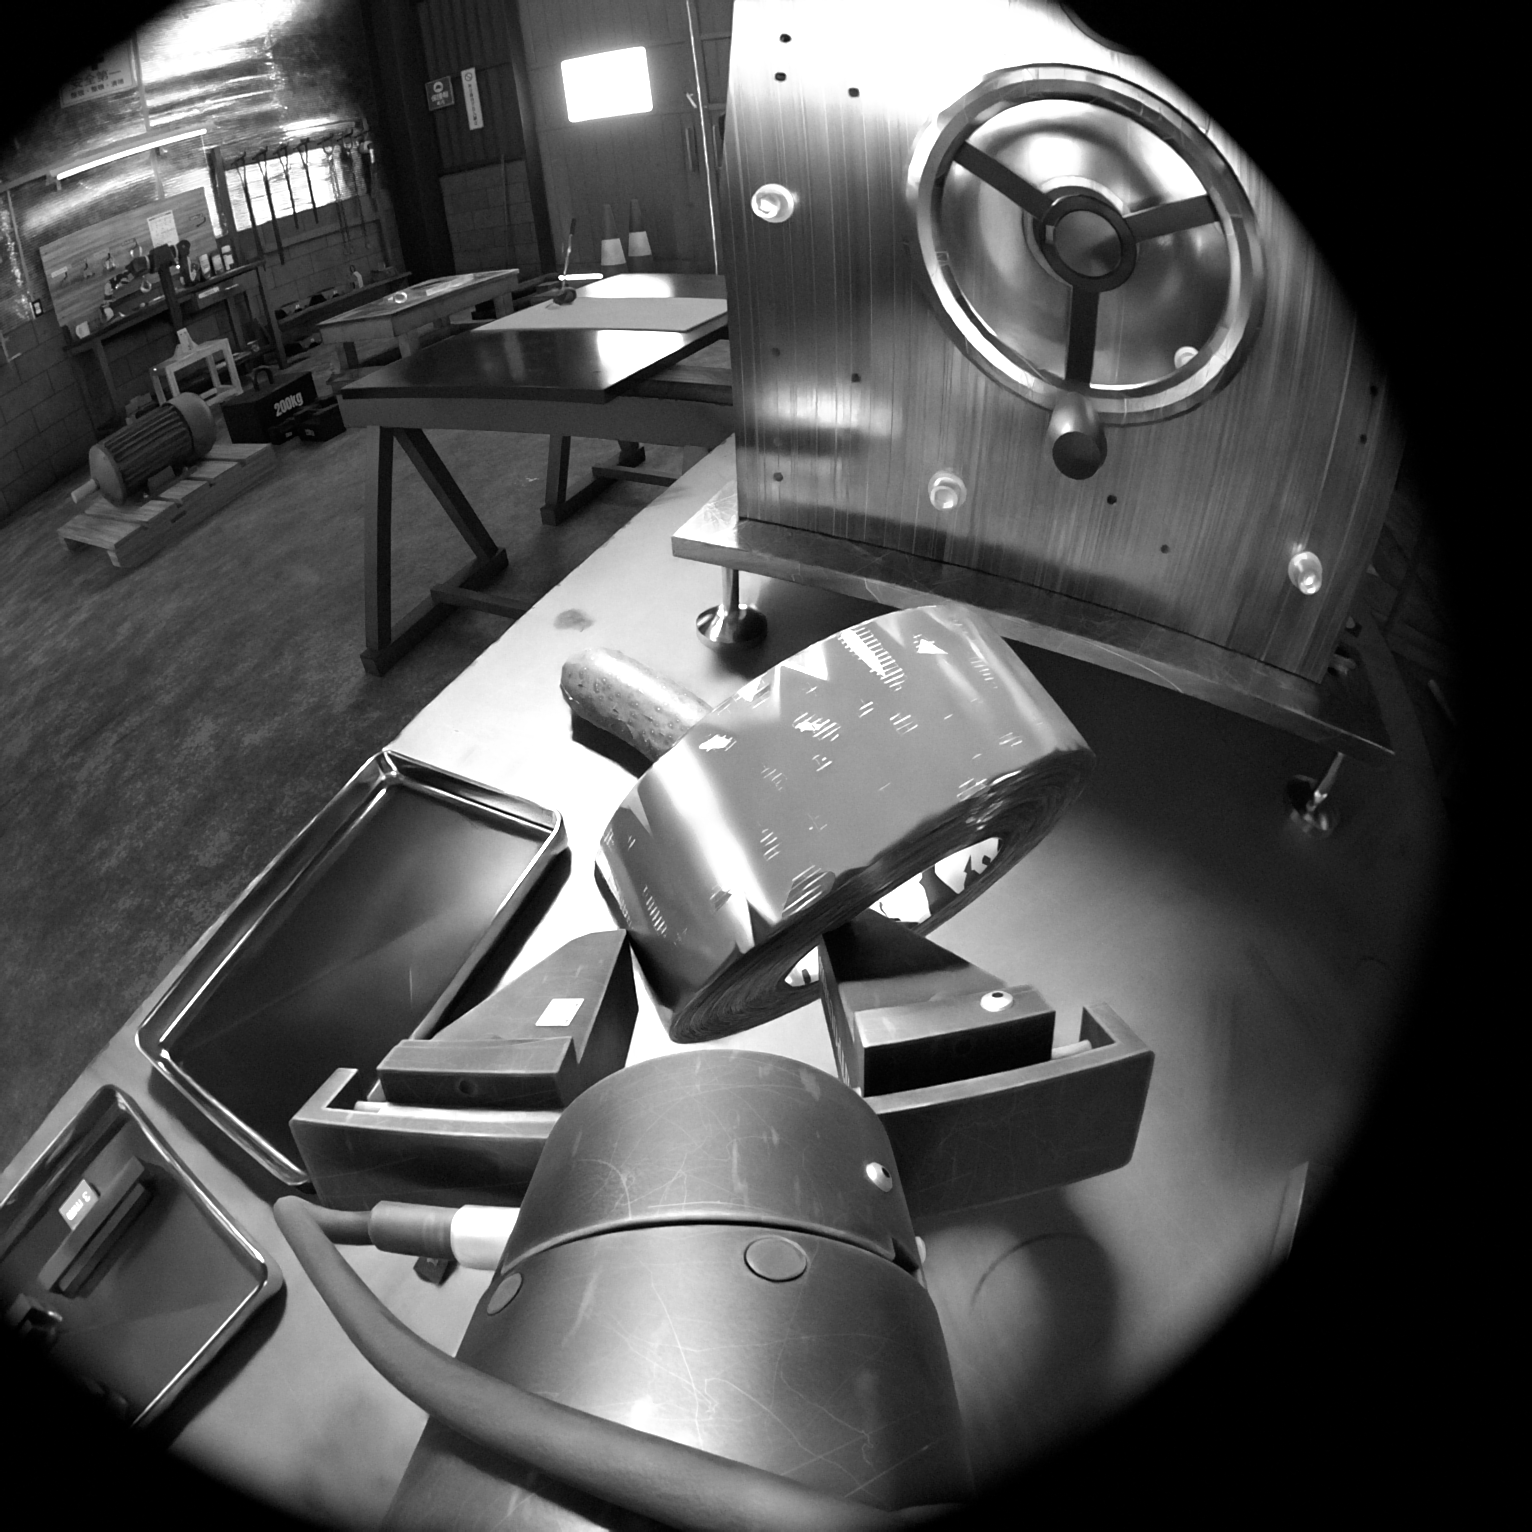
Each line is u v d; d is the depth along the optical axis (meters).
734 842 0.163
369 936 0.394
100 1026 1.012
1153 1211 0.222
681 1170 0.074
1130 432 0.326
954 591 0.427
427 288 3.434
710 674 0.531
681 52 3.879
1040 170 0.252
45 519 3.280
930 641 0.170
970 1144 0.097
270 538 2.322
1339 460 0.246
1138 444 0.328
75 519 2.658
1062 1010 0.311
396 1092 0.122
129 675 1.821
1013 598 0.416
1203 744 0.420
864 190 0.320
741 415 0.462
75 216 3.141
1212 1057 0.267
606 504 2.137
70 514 3.194
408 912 0.404
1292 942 0.296
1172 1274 0.195
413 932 0.394
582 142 4.791
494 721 0.520
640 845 0.184
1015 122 0.240
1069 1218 0.234
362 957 0.384
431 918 0.400
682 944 0.172
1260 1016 0.273
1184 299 0.251
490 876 0.418
